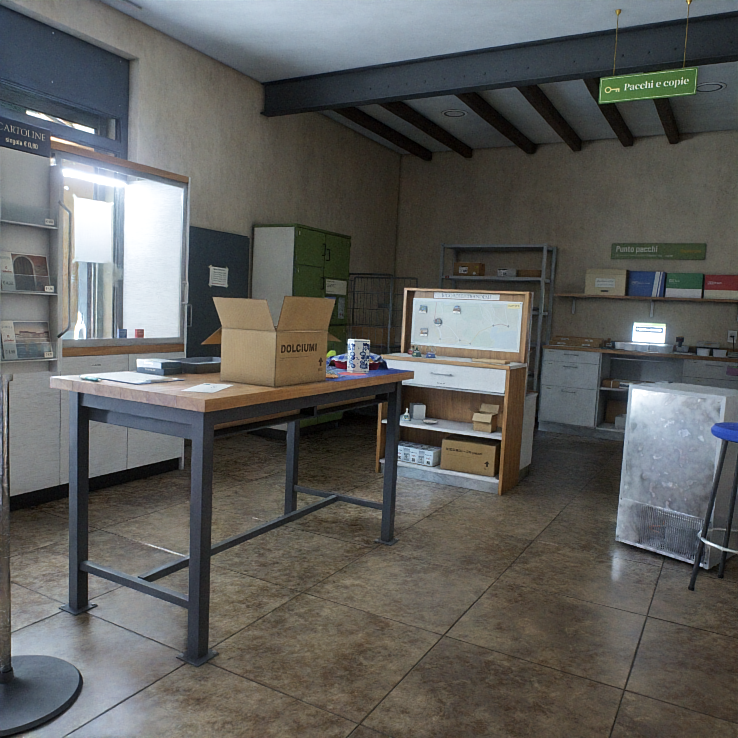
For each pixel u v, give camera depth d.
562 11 4.079
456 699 2.003
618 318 6.955
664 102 5.388
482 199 7.610
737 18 3.982
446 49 4.773
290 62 5.184
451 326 4.791
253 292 5.798
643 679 2.163
